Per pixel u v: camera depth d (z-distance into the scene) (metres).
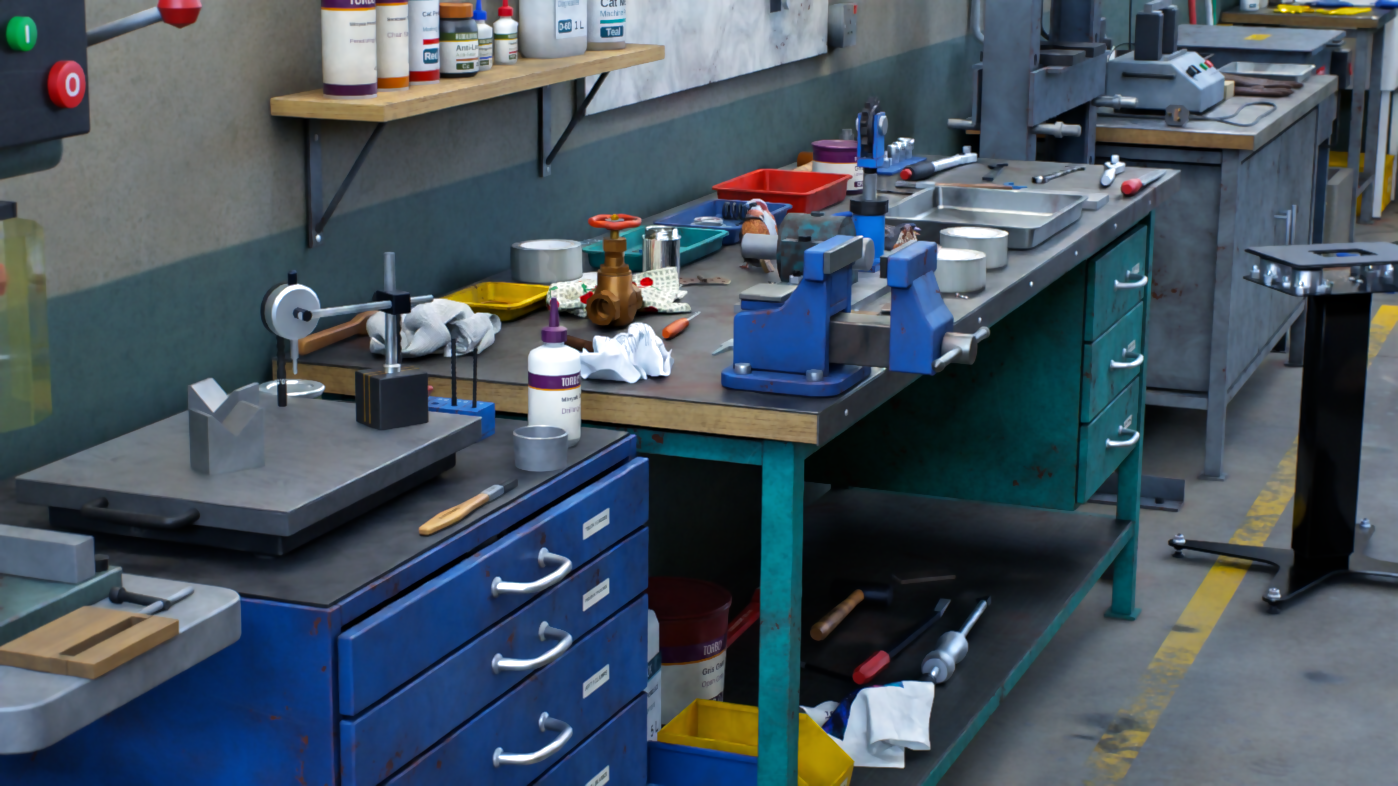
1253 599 5.105
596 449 2.735
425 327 3.060
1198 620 4.967
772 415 2.853
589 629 2.695
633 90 4.071
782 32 4.726
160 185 2.842
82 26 1.802
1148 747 4.284
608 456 2.746
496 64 3.477
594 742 2.737
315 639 2.196
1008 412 4.495
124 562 2.306
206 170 2.929
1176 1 8.523
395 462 2.451
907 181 4.564
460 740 2.416
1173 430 6.514
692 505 4.557
